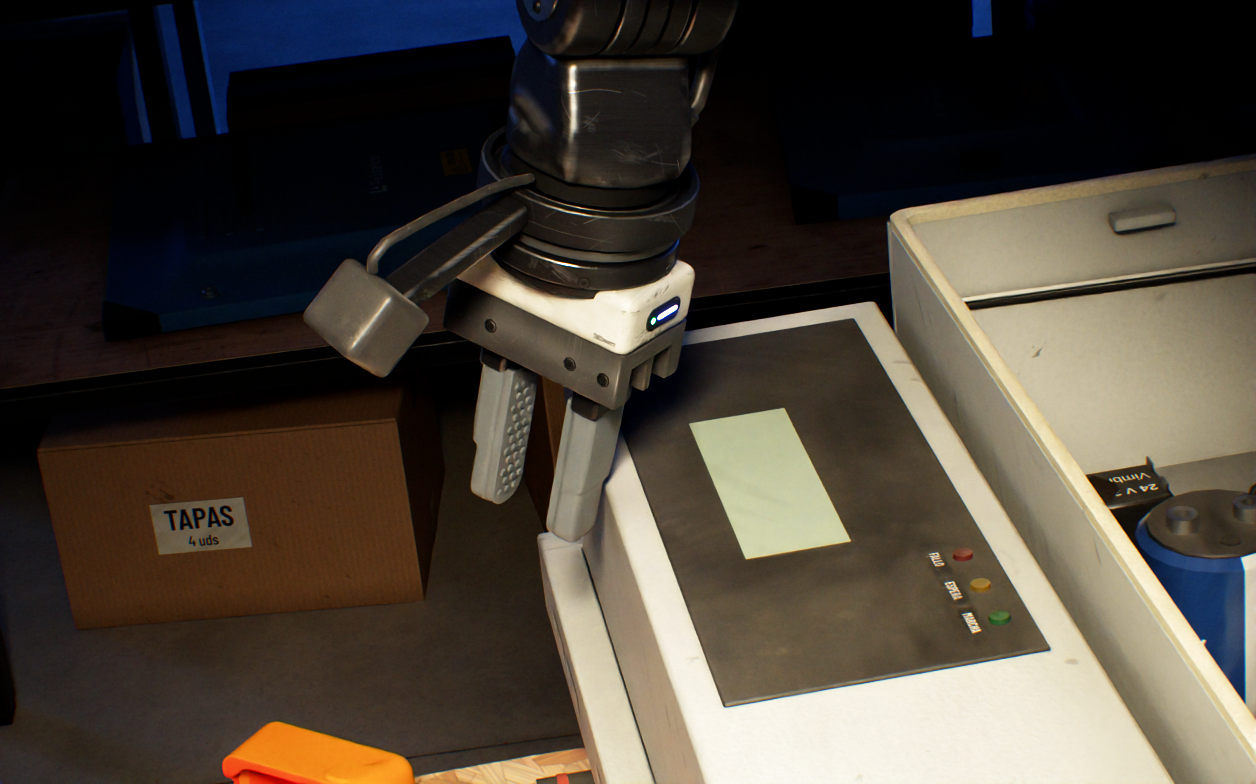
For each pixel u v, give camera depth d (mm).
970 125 2906
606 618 1004
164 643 2908
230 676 2833
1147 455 1080
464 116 3079
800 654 811
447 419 3325
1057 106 2931
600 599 1017
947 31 3362
